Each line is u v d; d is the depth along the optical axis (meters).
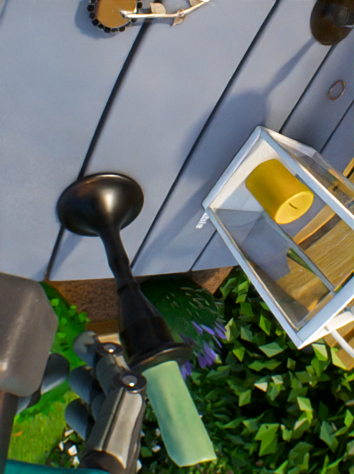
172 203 0.373
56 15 0.209
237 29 0.306
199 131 0.342
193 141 0.344
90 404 0.113
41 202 0.270
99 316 0.718
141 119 0.295
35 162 0.250
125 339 0.195
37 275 0.306
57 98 0.238
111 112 0.274
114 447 0.071
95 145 0.281
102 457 0.066
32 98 0.225
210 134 0.353
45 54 0.217
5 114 0.217
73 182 0.282
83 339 0.128
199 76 0.309
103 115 0.281
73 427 0.112
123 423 0.083
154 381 0.174
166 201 0.371
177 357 0.193
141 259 0.392
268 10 0.315
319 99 0.430
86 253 0.333
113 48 0.247
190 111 0.323
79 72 0.239
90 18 0.225
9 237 0.265
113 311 0.739
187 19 0.272
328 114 0.459
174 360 0.194
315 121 0.450
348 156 0.559
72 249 0.319
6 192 0.245
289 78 0.379
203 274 0.881
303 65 0.381
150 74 0.278
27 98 0.223
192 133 0.338
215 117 0.346
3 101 0.212
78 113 0.255
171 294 0.687
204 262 0.479
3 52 0.197
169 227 0.391
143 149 0.312
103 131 0.278
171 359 0.190
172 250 0.419
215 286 0.961
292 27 0.343
